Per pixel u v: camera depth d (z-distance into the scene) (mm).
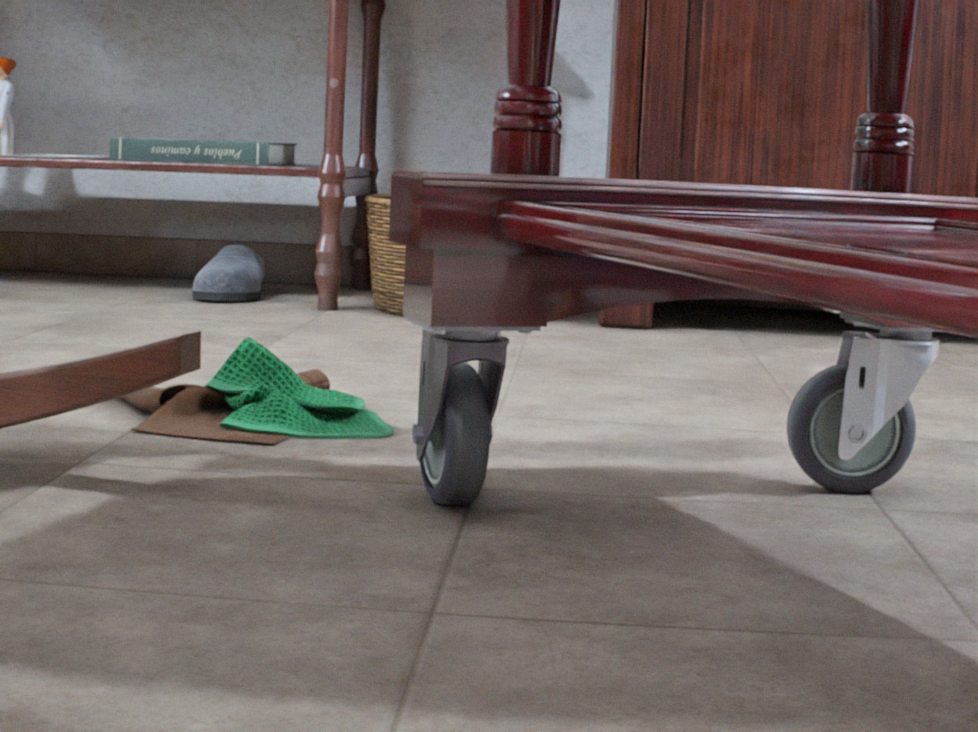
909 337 1105
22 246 2616
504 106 969
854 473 1127
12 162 2243
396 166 2568
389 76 2547
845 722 660
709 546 962
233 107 2570
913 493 1144
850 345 1147
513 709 663
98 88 2578
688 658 742
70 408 998
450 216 942
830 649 763
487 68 2536
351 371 1630
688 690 696
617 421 1402
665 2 2085
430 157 2563
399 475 1129
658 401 1527
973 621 818
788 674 723
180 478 1080
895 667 737
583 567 900
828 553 956
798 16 2079
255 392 1297
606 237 799
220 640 734
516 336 2004
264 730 623
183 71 2565
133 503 999
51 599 780
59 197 2609
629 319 2148
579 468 1185
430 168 2566
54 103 2586
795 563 929
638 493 1106
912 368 1107
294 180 2582
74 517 953
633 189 984
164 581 827
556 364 1759
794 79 2091
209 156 2274
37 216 2616
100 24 2562
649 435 1339
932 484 1180
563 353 1857
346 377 1587
